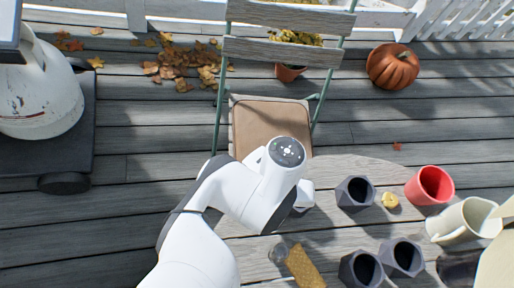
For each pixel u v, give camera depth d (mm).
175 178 1714
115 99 1821
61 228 1528
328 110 2086
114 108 1798
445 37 2555
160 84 1911
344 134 2039
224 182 639
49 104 1273
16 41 864
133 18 1929
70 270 1474
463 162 2133
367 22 2258
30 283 1434
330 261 974
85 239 1529
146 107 1838
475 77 2457
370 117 2130
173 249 458
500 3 3269
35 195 1561
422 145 2123
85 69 1690
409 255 1004
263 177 643
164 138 1788
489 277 405
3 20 872
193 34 2104
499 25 2454
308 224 1004
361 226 1117
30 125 1311
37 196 1561
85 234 1537
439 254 1055
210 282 416
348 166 1112
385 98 2218
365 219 1049
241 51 1259
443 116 2251
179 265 421
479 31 2458
